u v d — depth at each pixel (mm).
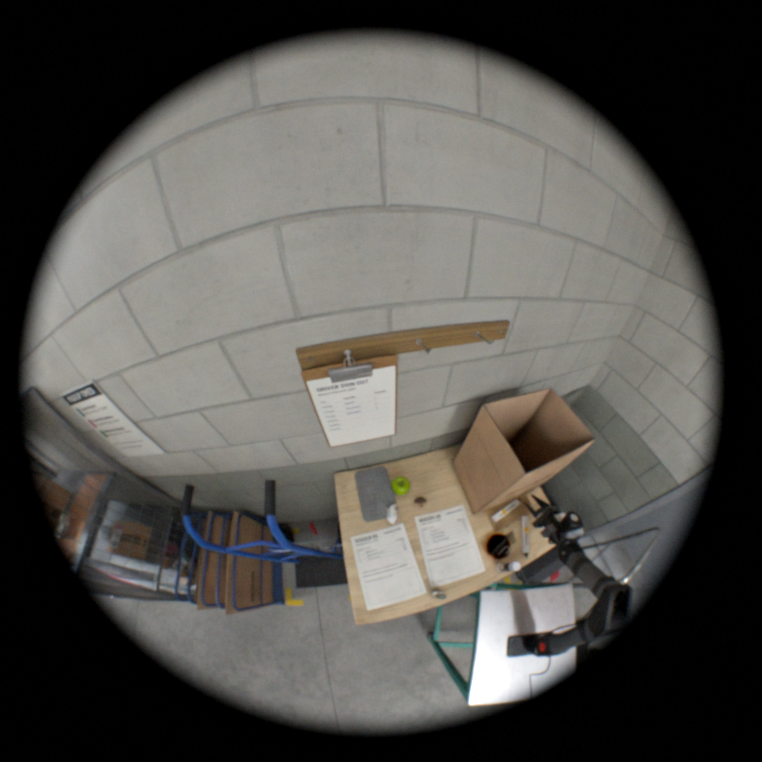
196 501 957
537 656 224
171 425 522
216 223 251
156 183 164
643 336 578
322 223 302
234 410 540
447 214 321
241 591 717
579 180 252
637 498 592
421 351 539
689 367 348
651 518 518
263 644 692
